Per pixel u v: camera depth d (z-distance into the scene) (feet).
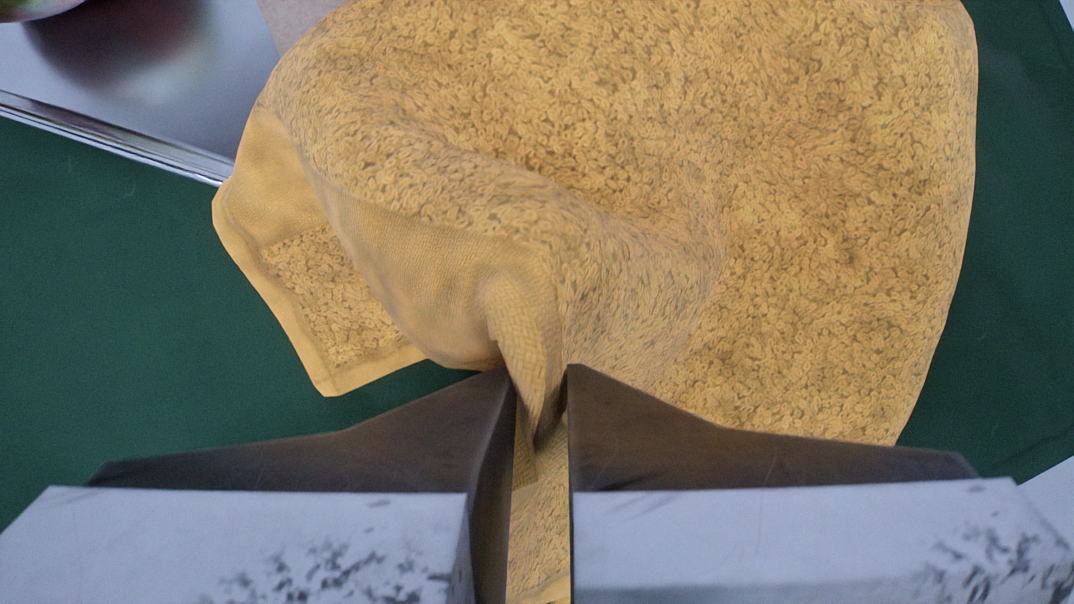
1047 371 0.790
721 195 0.609
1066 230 0.796
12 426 0.754
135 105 0.766
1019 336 0.790
